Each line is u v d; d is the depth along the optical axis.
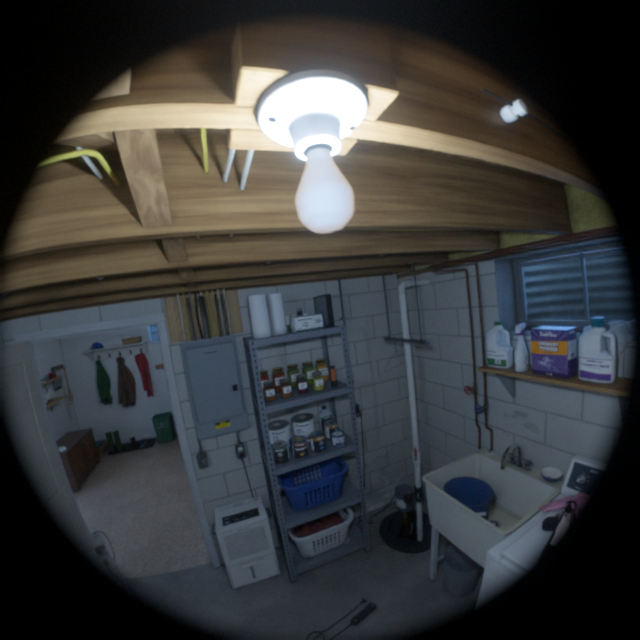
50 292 1.136
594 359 1.053
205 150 0.518
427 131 0.331
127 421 4.672
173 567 2.016
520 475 1.478
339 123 0.265
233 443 2.064
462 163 0.884
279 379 2.025
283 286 2.153
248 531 1.975
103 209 0.545
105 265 0.885
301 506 1.912
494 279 1.636
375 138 0.340
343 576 1.848
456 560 1.684
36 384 1.580
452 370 2.071
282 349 2.170
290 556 1.828
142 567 1.991
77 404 4.374
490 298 1.683
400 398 2.573
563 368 1.183
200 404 1.876
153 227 0.583
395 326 2.524
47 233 0.506
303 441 1.863
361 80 0.239
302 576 1.888
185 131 0.589
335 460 2.218
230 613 1.589
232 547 1.768
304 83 0.219
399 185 0.796
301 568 1.866
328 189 0.250
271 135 0.286
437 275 2.071
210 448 2.007
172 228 0.597
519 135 0.400
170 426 4.650
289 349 2.188
